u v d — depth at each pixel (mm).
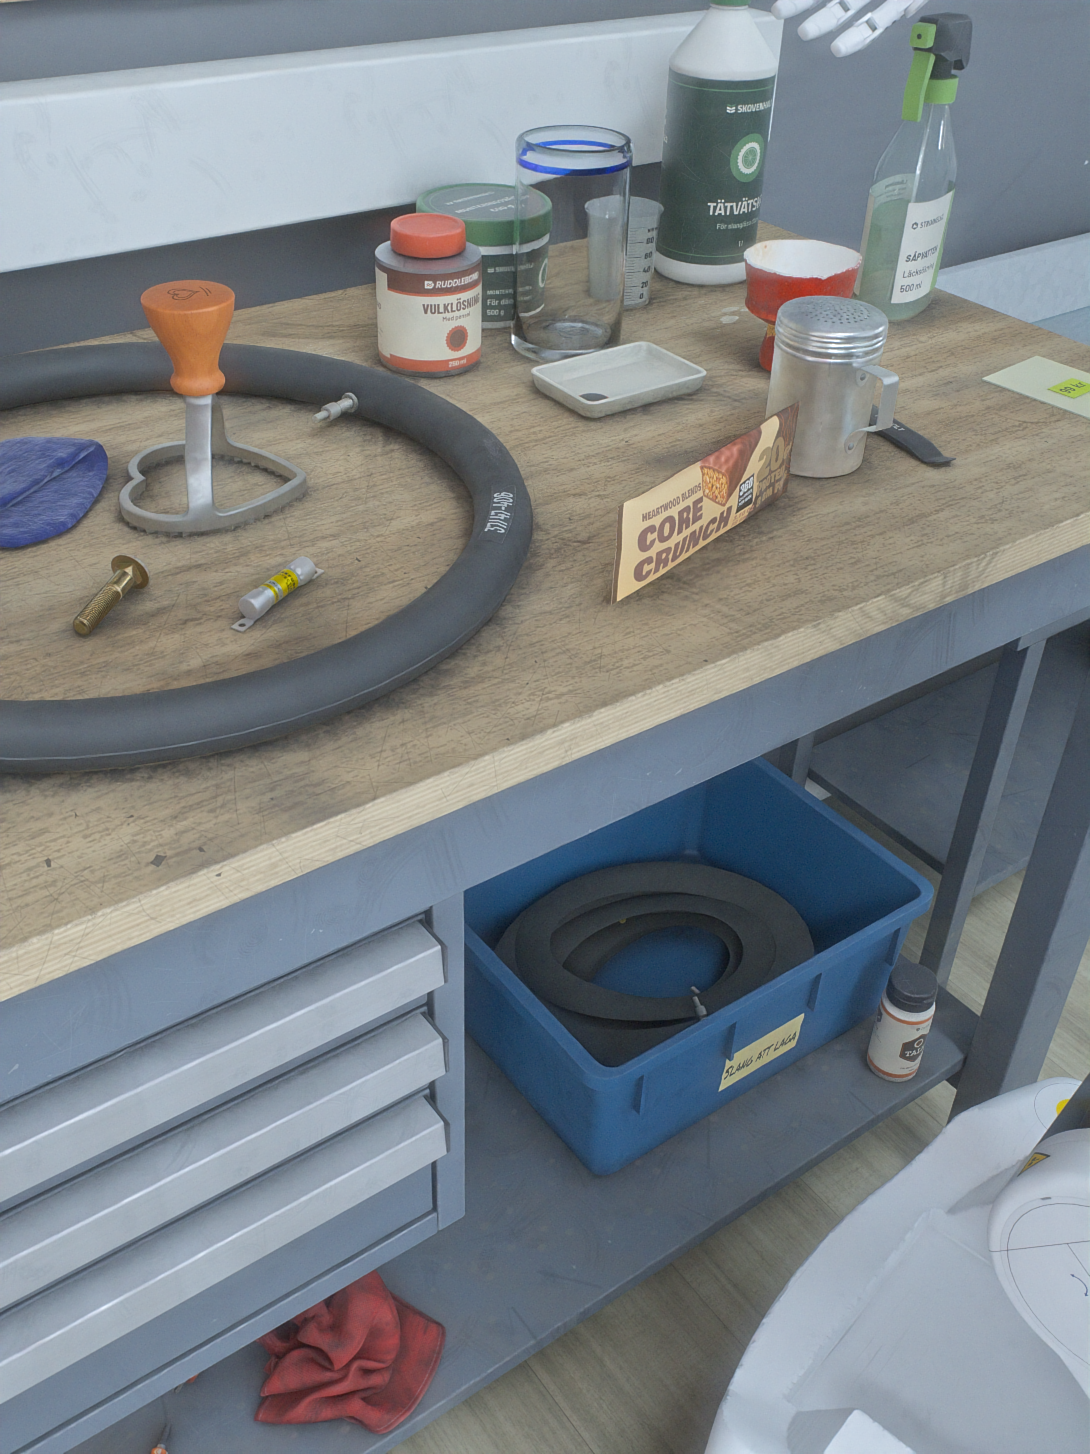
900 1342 1074
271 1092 755
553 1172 1283
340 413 935
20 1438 783
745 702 792
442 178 1140
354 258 1191
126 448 918
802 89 1390
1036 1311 808
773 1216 1507
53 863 595
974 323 1155
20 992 568
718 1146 1312
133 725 628
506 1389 1344
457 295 996
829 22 888
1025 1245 791
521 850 739
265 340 1077
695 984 1471
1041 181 1682
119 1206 697
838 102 1426
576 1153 1287
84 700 634
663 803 1574
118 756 631
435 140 1119
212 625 749
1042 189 1690
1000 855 1723
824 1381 1047
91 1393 801
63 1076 667
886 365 1075
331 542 825
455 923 779
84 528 830
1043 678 2043
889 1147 1584
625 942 1495
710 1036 1235
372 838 646
